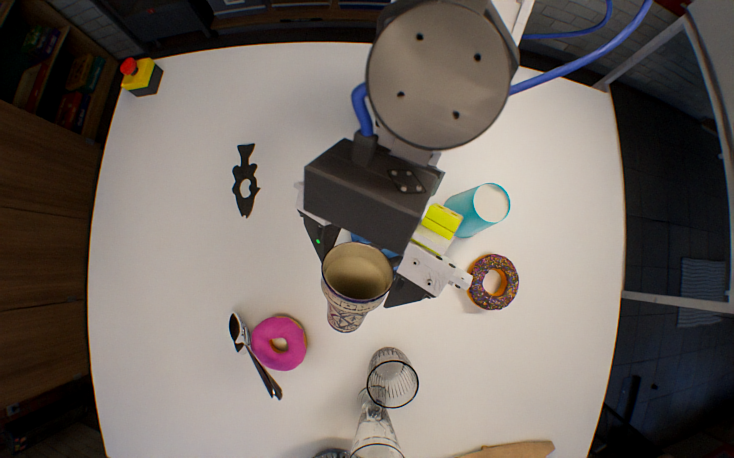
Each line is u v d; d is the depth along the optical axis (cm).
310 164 12.3
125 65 38.3
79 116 111.7
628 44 92.8
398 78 9.3
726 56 38.8
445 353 43.7
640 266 122.1
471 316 43.9
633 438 114.6
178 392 43.6
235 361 43.8
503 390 43.3
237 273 44.4
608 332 43.4
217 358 43.9
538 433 42.8
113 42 111.3
